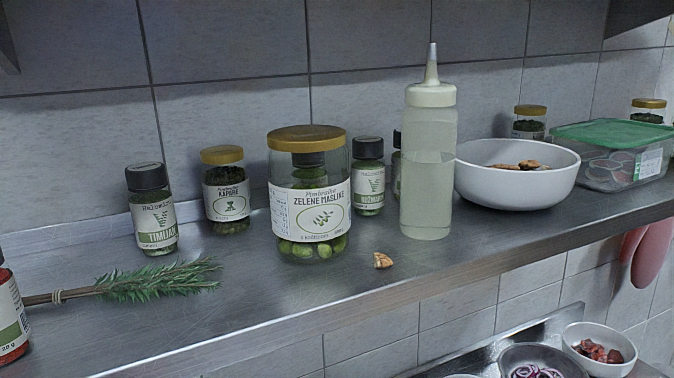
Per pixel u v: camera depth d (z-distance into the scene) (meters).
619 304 1.185
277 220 0.461
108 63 0.502
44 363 0.343
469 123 0.764
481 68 0.740
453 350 0.931
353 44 0.626
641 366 0.948
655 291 1.254
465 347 0.932
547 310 1.042
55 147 0.503
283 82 0.598
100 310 0.407
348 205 0.471
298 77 0.605
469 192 0.580
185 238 0.544
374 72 0.654
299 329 0.399
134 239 0.545
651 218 0.611
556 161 0.635
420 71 0.688
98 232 0.541
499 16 0.724
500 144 0.684
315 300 0.412
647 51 0.918
